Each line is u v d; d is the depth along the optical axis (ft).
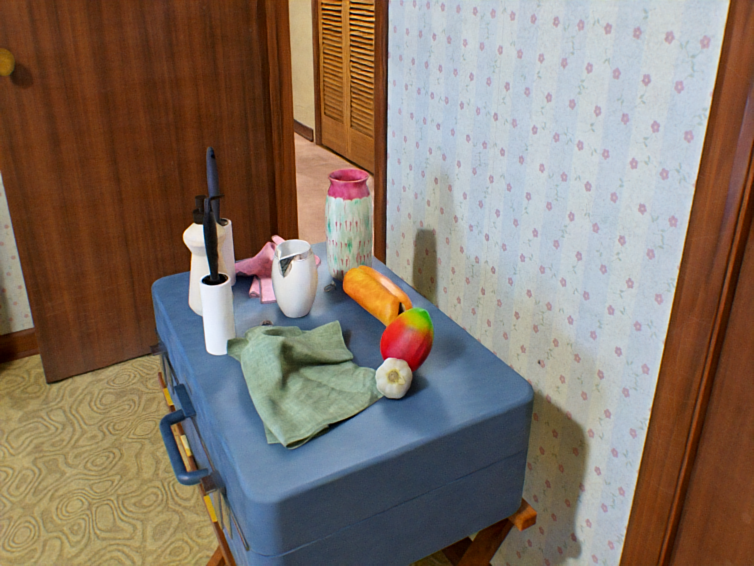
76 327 6.839
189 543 5.056
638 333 2.964
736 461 2.670
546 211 3.376
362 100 13.167
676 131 2.596
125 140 6.480
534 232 3.491
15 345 7.329
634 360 3.014
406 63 4.345
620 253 2.977
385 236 5.051
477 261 4.018
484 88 3.652
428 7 3.998
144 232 6.892
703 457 2.817
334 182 3.579
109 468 5.794
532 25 3.220
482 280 4.006
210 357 3.095
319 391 2.819
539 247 3.476
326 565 2.533
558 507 3.721
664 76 2.599
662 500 2.966
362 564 2.634
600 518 3.415
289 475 2.397
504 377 2.939
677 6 2.488
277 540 2.369
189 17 6.414
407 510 2.653
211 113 6.852
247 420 2.679
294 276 3.270
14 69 5.766
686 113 2.540
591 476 3.422
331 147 14.857
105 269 6.801
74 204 6.423
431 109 4.175
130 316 7.117
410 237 4.722
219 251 3.376
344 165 13.912
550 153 3.272
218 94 6.824
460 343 3.195
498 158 3.653
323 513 2.429
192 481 2.971
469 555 3.224
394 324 2.905
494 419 2.723
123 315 7.071
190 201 7.049
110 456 5.932
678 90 2.554
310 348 2.929
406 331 2.840
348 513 2.493
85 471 5.759
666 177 2.679
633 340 2.998
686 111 2.539
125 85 6.309
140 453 5.969
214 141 6.970
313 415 2.629
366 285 3.394
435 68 4.051
